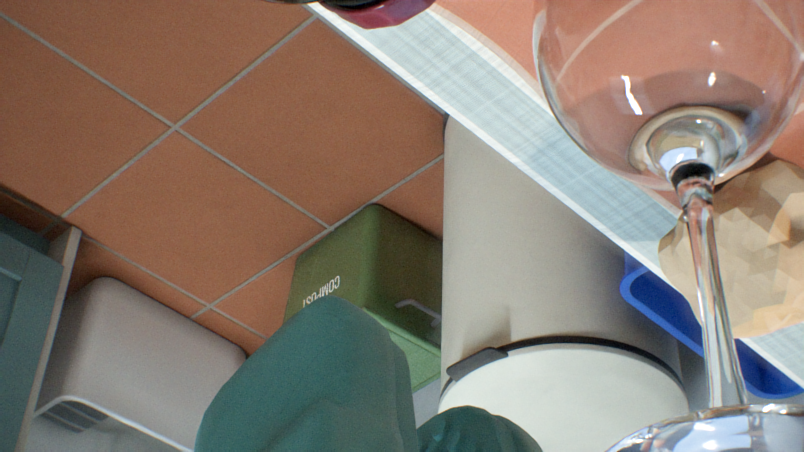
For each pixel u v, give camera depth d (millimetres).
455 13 452
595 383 1326
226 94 1706
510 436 148
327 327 138
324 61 1653
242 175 1833
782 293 480
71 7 1594
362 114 1728
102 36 1630
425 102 1707
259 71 1671
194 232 1939
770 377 1430
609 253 1411
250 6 1584
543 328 1336
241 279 2029
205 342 2114
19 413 1685
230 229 1931
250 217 1907
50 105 1732
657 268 568
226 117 1740
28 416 1718
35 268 1816
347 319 138
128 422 1890
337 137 1765
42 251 1944
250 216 1905
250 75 1677
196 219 1914
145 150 1800
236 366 2142
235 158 1805
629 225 544
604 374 1319
